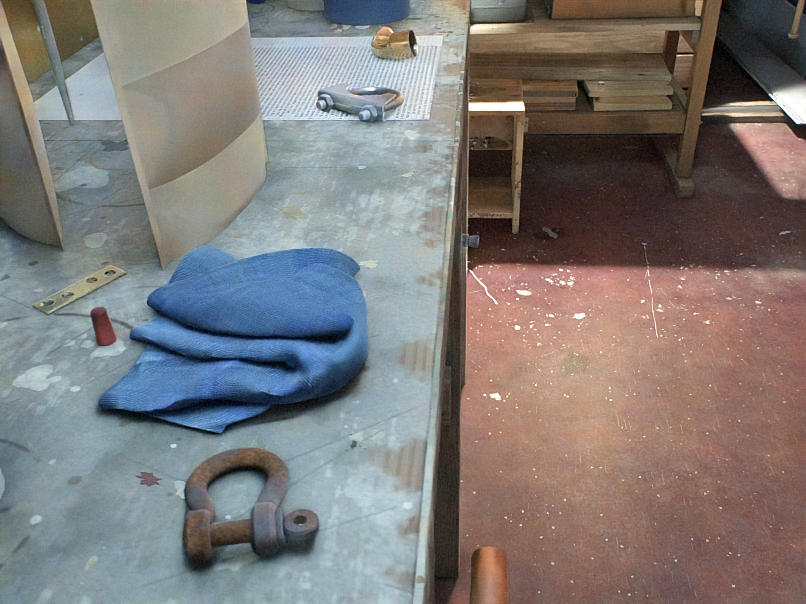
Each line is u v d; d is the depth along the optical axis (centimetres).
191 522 33.0
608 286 231.1
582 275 236.7
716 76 382.4
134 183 66.8
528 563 151.2
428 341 46.5
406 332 47.4
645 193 280.7
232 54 56.2
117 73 47.8
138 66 48.8
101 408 42.6
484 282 235.5
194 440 40.2
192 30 51.3
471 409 188.4
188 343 45.7
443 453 131.9
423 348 46.0
